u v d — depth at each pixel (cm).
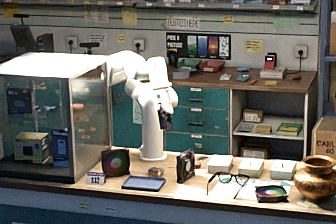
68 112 308.9
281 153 591.0
